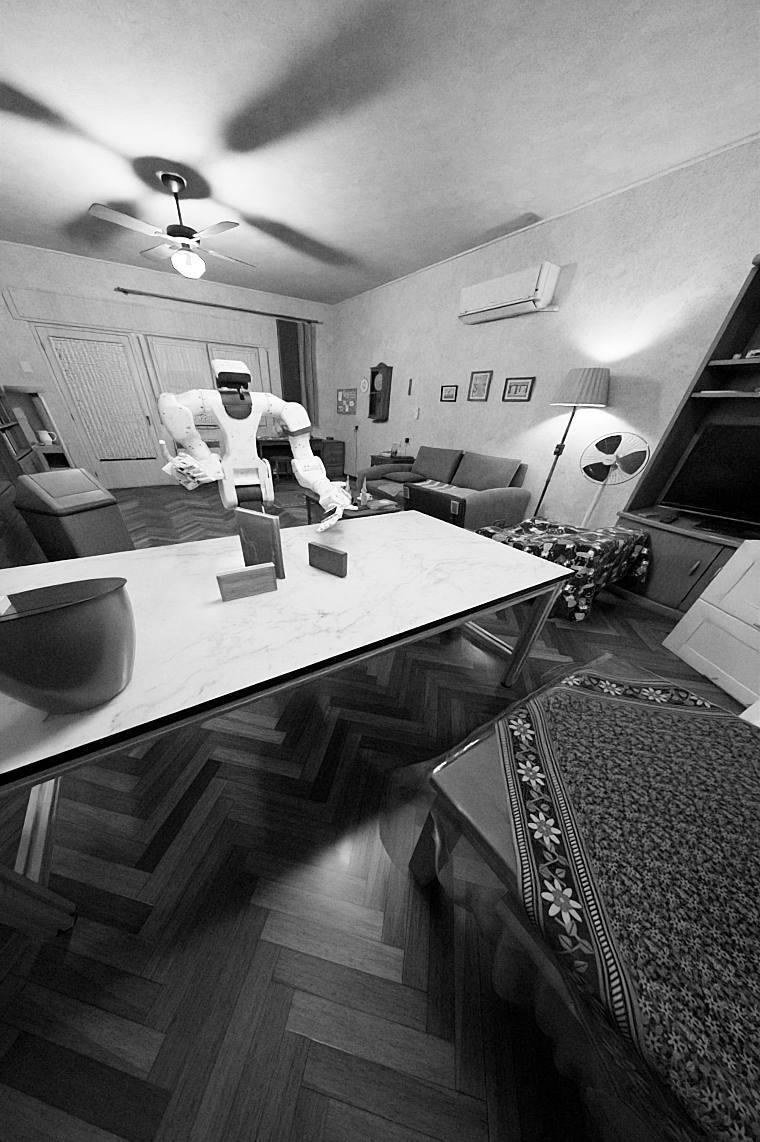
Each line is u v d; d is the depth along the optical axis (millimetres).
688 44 1281
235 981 725
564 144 1778
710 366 1778
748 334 1814
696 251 1938
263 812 1026
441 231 2692
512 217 2462
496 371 3116
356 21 1245
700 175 1849
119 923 800
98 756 563
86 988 710
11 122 1765
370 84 1486
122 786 1082
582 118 1618
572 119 1625
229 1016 684
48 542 2055
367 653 820
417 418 4066
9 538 1831
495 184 2111
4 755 504
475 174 2028
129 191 2318
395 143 1812
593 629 1959
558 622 2013
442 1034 672
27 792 1056
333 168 2021
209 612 863
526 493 3082
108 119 1724
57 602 500
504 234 2703
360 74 1443
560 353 2649
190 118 1699
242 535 1025
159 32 1306
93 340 3773
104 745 545
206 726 1291
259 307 4374
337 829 992
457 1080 627
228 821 1001
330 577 1060
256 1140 570
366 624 837
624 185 2077
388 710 1387
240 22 1262
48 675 495
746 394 1675
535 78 1433
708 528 1907
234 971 738
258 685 655
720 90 1456
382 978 736
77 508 1943
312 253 3166
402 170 2016
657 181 1982
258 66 1424
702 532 1876
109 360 3906
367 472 3794
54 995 700
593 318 2415
